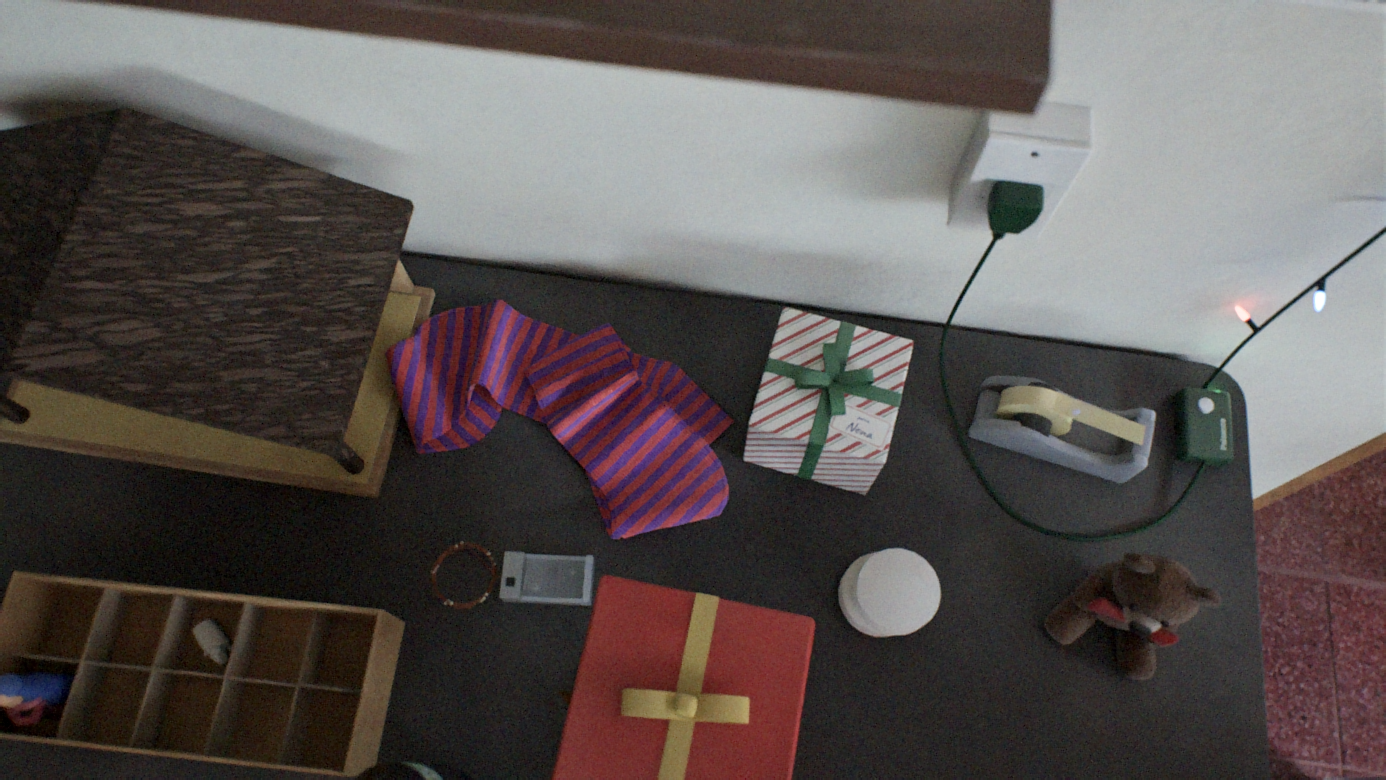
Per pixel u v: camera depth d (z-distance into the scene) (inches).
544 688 33.85
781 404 33.52
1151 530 35.78
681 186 33.36
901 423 37.41
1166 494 36.28
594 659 29.24
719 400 37.81
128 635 34.50
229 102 32.91
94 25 30.21
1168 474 36.57
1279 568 64.43
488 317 38.44
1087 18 23.92
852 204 32.78
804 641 29.38
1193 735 33.12
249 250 30.83
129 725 33.37
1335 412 41.46
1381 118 25.47
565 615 34.78
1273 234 30.74
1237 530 35.76
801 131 29.64
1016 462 36.79
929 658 34.13
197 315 29.68
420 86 30.50
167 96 33.15
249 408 29.43
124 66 31.95
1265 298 34.18
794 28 14.21
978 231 33.10
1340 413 41.47
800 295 39.20
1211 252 32.14
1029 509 36.11
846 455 33.08
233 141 35.13
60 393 37.53
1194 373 38.10
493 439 37.28
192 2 15.12
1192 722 33.28
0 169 32.14
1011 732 33.20
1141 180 29.29
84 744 30.66
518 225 37.52
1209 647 34.20
